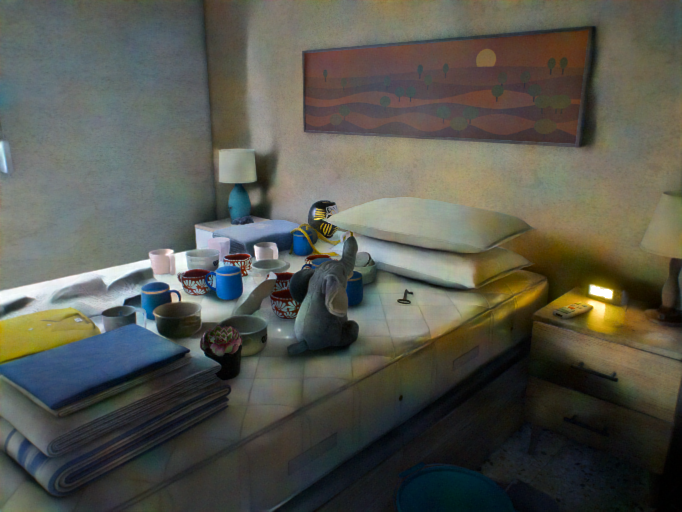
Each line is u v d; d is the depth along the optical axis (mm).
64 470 886
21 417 932
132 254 3236
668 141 1767
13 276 2786
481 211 1968
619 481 1808
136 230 3226
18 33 2603
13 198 2719
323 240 2544
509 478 1821
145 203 3236
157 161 3241
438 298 1821
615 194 1908
